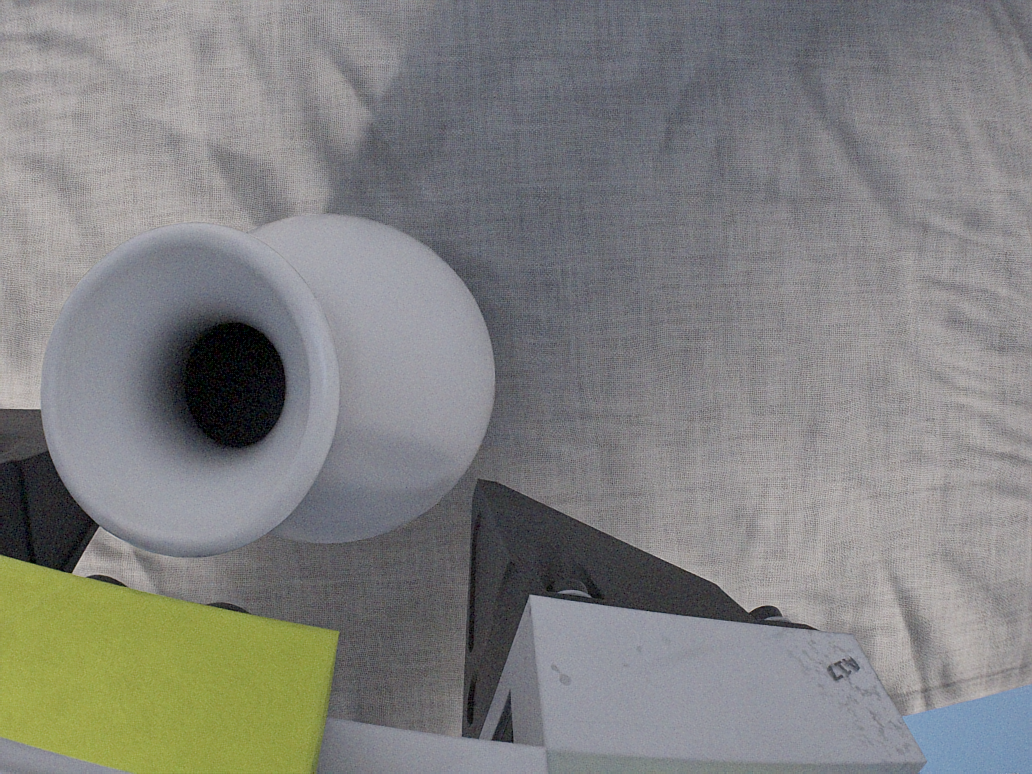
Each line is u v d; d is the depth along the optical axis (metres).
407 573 0.202
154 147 0.195
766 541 0.208
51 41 0.192
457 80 0.199
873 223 0.207
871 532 0.210
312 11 0.196
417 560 0.202
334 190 0.198
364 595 0.202
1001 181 0.209
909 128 0.207
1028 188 0.210
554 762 0.057
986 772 0.216
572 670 0.066
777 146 0.205
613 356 0.204
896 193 0.207
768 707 0.066
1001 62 0.208
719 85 0.203
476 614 0.112
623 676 0.066
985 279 0.210
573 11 0.200
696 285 0.204
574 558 0.097
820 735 0.064
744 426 0.206
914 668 0.212
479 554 0.122
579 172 0.202
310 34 0.196
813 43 0.204
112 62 0.193
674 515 0.206
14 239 0.193
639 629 0.073
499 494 0.129
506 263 0.201
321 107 0.197
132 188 0.195
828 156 0.206
